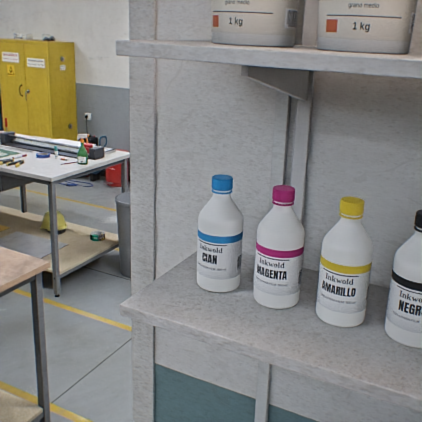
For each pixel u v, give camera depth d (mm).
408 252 737
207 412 1206
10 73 7266
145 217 1145
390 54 671
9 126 7509
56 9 7293
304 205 985
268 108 972
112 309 4090
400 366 712
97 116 7408
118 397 3133
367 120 899
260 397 1111
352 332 787
